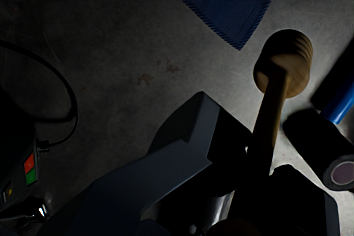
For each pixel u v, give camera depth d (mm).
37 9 307
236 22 322
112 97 351
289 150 396
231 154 65
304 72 121
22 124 319
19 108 350
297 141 391
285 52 120
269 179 84
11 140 287
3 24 311
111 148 379
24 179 296
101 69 337
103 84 344
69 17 312
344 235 466
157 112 362
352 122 384
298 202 70
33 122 358
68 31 318
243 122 374
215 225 64
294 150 396
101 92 348
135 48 329
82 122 362
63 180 394
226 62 342
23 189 298
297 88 125
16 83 338
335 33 335
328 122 382
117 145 378
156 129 371
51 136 367
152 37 325
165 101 357
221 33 326
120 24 318
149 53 332
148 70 340
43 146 334
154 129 371
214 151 62
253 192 72
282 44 126
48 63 330
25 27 314
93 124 364
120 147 379
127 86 346
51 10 308
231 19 320
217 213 369
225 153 64
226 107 365
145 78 344
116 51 329
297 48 124
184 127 65
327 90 363
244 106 366
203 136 63
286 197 75
